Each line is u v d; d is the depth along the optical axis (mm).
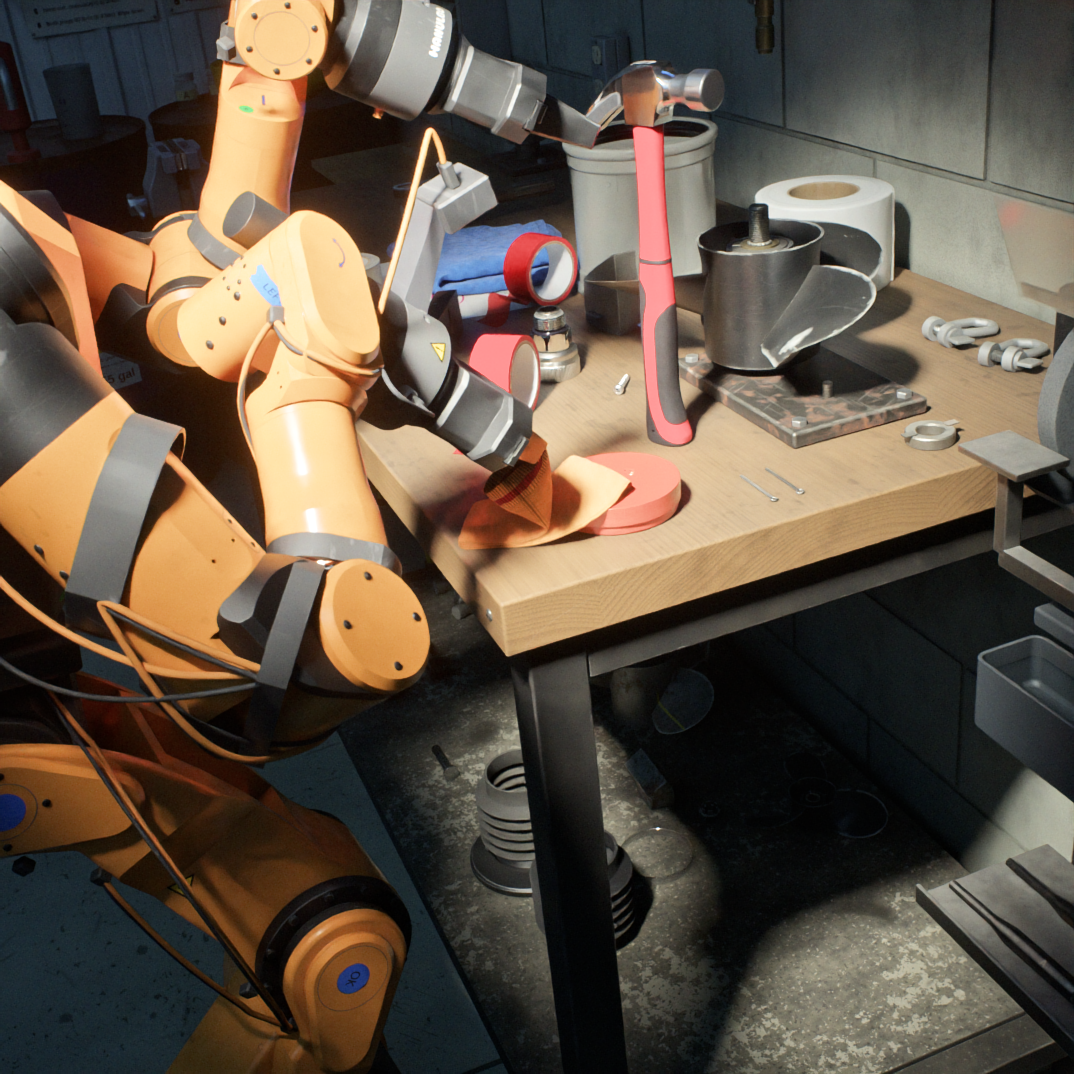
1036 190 1403
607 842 1738
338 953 1148
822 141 1746
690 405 1317
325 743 2448
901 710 1924
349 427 849
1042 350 1324
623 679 2123
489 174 2291
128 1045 1865
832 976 1659
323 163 3021
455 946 1771
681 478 1175
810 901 1776
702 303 1340
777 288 1267
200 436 3496
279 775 2377
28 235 679
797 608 1146
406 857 1937
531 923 1794
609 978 1232
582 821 1146
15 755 962
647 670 2098
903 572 1176
